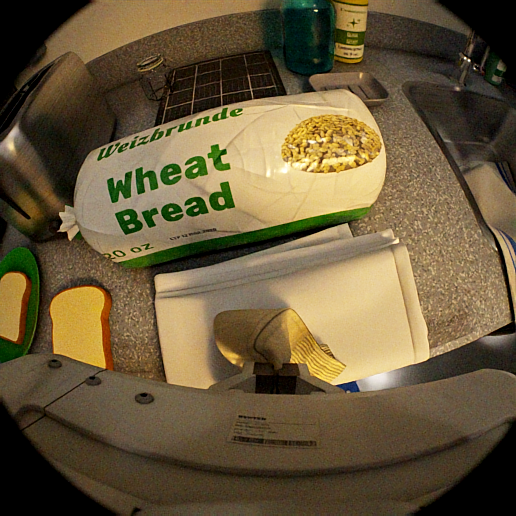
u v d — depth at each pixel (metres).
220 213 0.212
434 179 0.308
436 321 0.242
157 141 0.202
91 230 0.201
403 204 0.298
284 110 0.201
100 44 0.376
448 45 0.411
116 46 0.398
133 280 0.292
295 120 0.196
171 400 0.070
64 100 0.243
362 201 0.234
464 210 0.287
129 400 0.065
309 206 0.227
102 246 0.215
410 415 0.060
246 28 0.419
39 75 0.235
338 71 0.417
